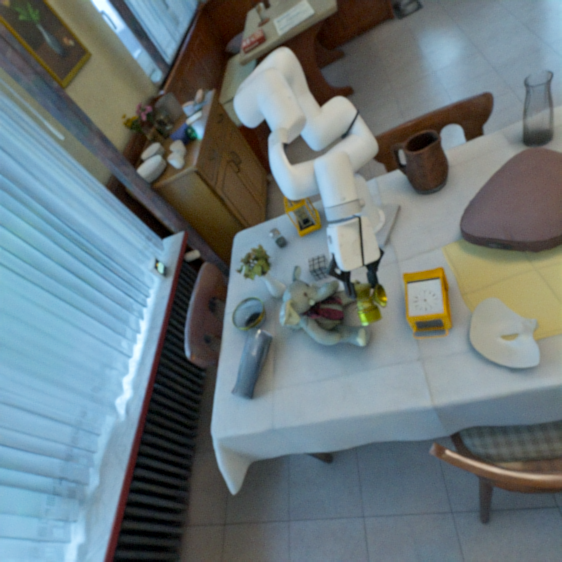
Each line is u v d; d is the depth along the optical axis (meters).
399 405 0.898
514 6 2.938
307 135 1.042
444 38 3.160
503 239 0.930
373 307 0.819
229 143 2.574
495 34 2.846
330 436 1.038
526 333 0.836
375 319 0.816
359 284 0.833
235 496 1.748
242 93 0.892
